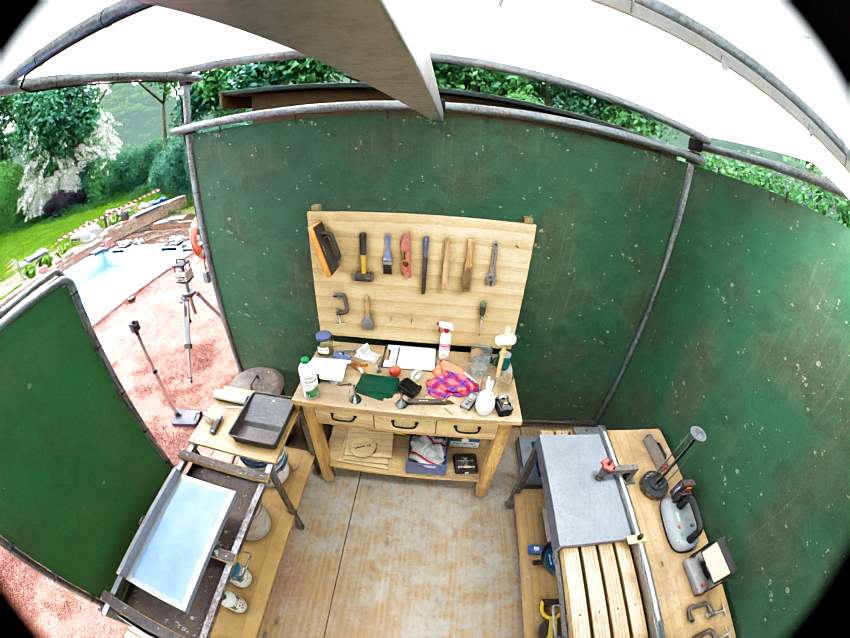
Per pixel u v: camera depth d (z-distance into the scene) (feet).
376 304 6.413
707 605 2.290
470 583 5.224
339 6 0.259
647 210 5.220
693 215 4.718
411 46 0.503
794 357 2.499
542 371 7.481
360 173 5.504
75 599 3.097
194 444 4.908
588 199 5.317
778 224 2.739
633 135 4.371
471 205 5.657
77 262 19.080
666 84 2.630
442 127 4.963
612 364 7.195
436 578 5.329
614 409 7.398
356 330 6.784
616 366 7.212
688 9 1.028
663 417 5.380
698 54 1.156
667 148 4.343
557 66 3.606
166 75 3.799
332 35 0.369
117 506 3.609
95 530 3.011
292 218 6.049
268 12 0.247
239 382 7.187
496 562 5.587
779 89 1.088
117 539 3.413
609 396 7.674
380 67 0.635
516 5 1.304
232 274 6.814
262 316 7.360
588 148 4.826
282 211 5.979
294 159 5.424
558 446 4.919
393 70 0.675
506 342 5.670
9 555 2.876
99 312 12.538
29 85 1.516
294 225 6.125
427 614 4.689
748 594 2.045
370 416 5.721
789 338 2.611
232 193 5.812
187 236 22.730
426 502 6.833
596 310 6.486
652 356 6.058
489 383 5.163
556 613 4.075
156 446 4.788
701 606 2.317
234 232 6.267
